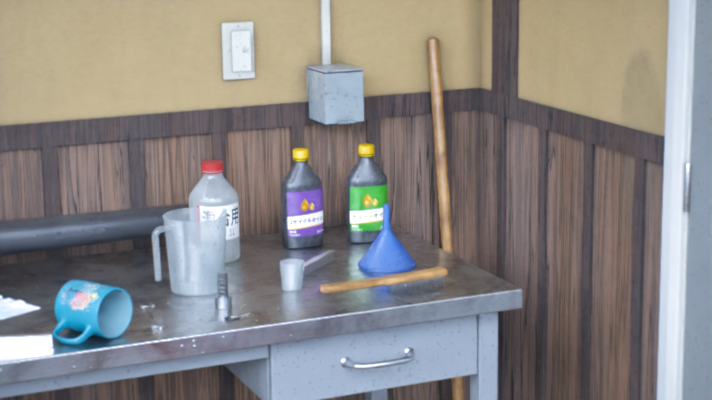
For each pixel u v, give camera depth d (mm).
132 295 2785
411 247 3106
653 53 2763
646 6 2769
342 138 3288
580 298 3089
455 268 2939
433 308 2723
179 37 3095
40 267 2991
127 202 3119
